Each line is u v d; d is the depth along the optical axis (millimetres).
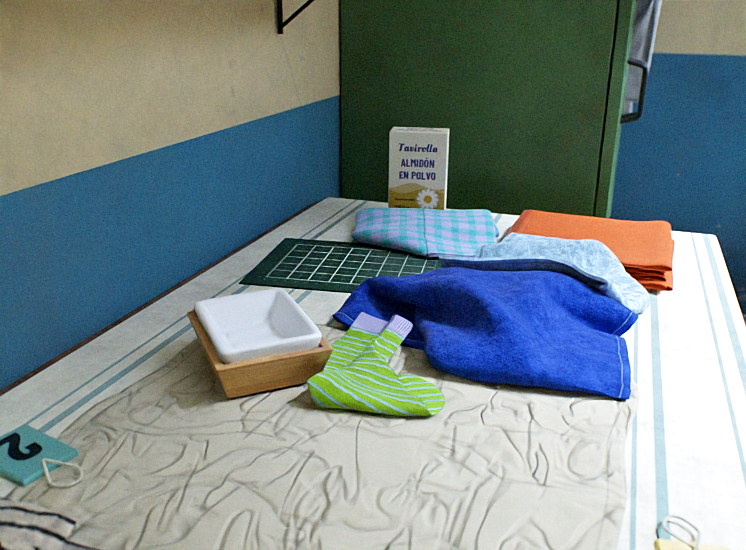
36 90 643
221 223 973
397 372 644
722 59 2644
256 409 584
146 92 788
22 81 627
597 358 625
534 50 1171
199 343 695
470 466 514
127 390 610
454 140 1263
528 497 481
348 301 743
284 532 448
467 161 1267
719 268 909
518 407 589
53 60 657
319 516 461
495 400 600
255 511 467
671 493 488
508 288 689
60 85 669
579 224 990
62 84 671
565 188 1226
